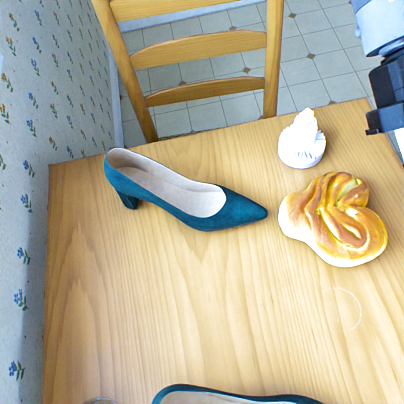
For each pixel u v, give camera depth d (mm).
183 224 614
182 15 1998
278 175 635
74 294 581
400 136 388
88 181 677
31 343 619
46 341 554
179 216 580
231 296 550
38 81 879
